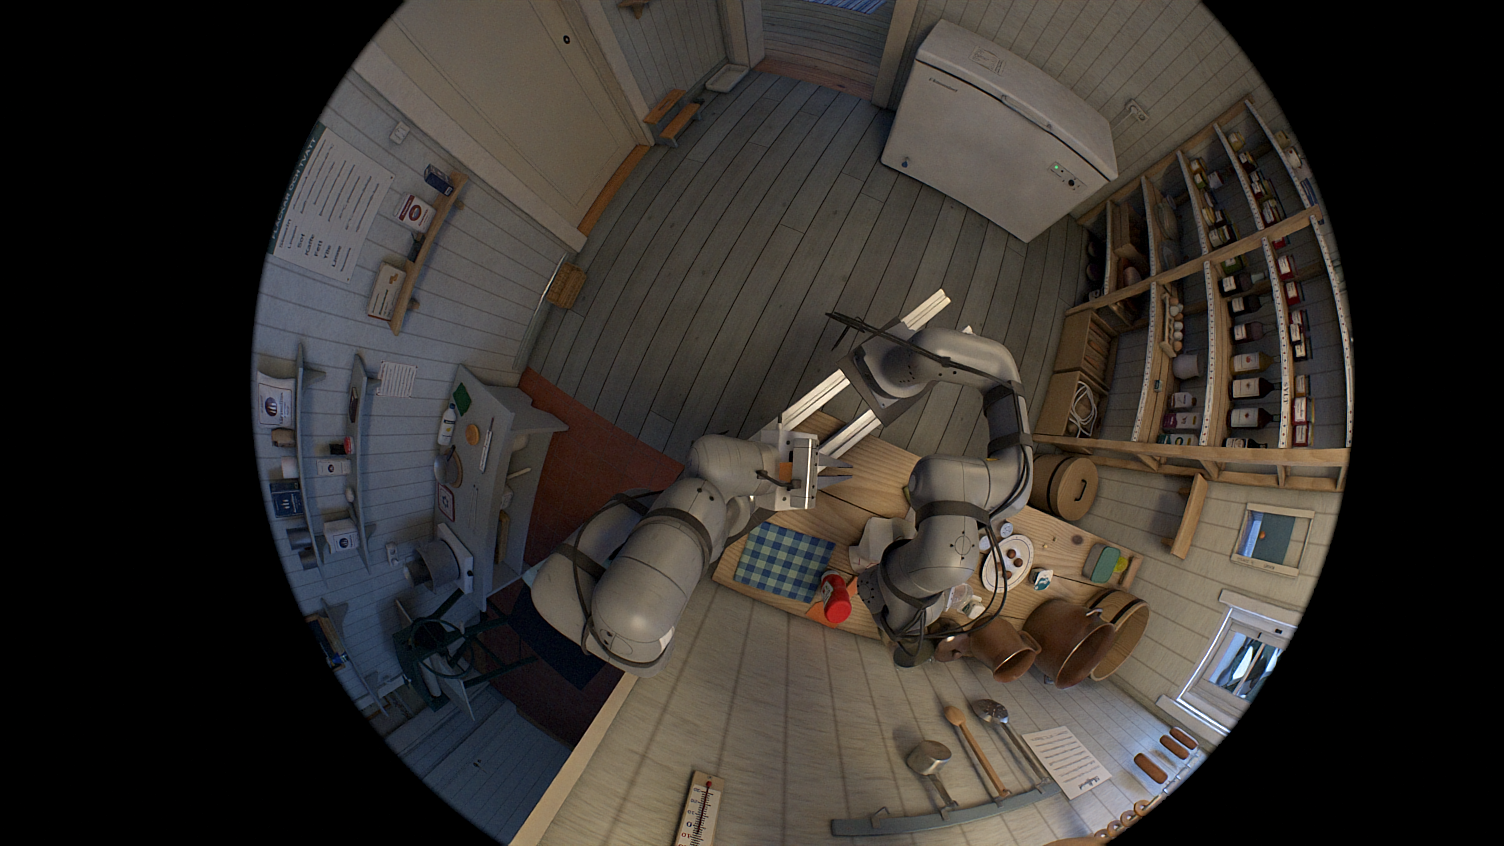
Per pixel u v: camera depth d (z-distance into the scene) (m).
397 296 0.553
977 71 0.822
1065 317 1.631
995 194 1.404
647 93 1.323
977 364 0.445
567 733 1.294
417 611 0.701
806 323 1.590
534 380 1.539
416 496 0.843
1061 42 0.656
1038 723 0.381
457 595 0.978
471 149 0.617
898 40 1.143
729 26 1.338
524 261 1.240
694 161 1.652
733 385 1.561
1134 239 1.187
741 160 1.656
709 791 0.176
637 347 1.565
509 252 1.118
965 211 1.662
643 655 0.197
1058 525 0.751
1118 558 0.684
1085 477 1.206
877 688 0.514
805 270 1.610
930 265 1.628
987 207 1.528
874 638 0.720
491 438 1.023
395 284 0.526
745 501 0.625
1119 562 0.705
